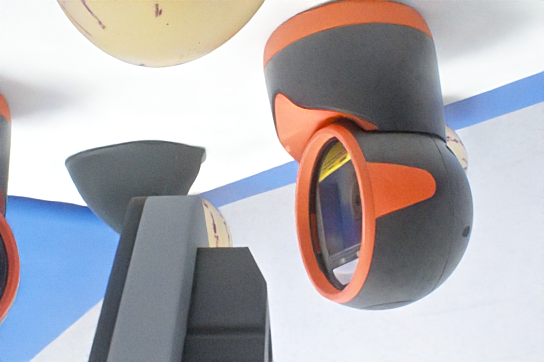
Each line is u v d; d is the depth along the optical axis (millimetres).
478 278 662
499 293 646
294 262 802
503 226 653
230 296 65
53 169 553
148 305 60
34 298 777
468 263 671
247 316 63
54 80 398
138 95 434
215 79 429
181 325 61
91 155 518
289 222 815
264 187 691
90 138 497
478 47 424
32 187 592
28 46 359
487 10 378
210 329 63
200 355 60
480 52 432
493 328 644
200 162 539
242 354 60
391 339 711
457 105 525
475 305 659
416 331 695
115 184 528
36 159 527
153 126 493
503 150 664
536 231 632
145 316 59
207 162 579
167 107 461
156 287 61
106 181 526
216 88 442
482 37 410
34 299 779
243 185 673
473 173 681
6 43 352
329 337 758
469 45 420
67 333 1048
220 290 66
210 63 406
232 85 441
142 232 67
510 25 397
